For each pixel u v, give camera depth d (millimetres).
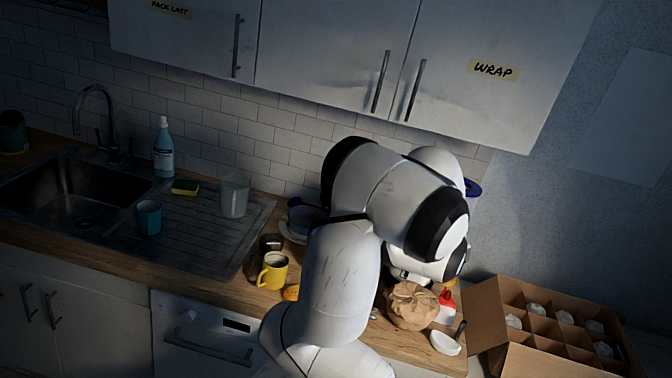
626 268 1608
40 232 1308
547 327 1485
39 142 1744
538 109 1078
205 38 1162
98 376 1622
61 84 1704
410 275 1359
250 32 1129
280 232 1538
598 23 1247
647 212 1488
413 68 1091
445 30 1033
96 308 1423
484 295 1520
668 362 1563
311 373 663
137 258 1292
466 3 996
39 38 1625
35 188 1607
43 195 1653
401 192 513
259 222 1561
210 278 1277
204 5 1119
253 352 1348
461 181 622
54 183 1697
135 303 1374
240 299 1231
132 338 1463
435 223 488
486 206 1600
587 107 1363
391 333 1230
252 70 1179
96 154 1745
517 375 1269
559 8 964
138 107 1684
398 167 536
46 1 1557
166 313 1335
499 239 1656
